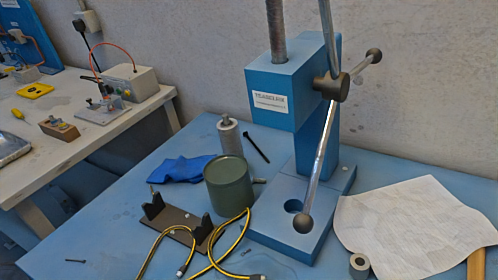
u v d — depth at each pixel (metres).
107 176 1.850
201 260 0.640
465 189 0.704
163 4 0.949
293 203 0.699
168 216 0.735
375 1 0.643
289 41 0.541
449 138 0.726
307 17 0.738
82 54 1.355
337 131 0.691
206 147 0.948
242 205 0.700
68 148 0.890
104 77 1.072
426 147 0.769
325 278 0.579
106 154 1.854
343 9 0.685
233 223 0.706
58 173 0.839
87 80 1.282
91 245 0.705
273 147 0.908
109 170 1.978
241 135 0.976
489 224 0.597
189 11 0.912
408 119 0.752
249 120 1.044
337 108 0.654
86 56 1.347
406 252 0.600
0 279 1.162
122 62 1.129
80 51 1.349
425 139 0.758
